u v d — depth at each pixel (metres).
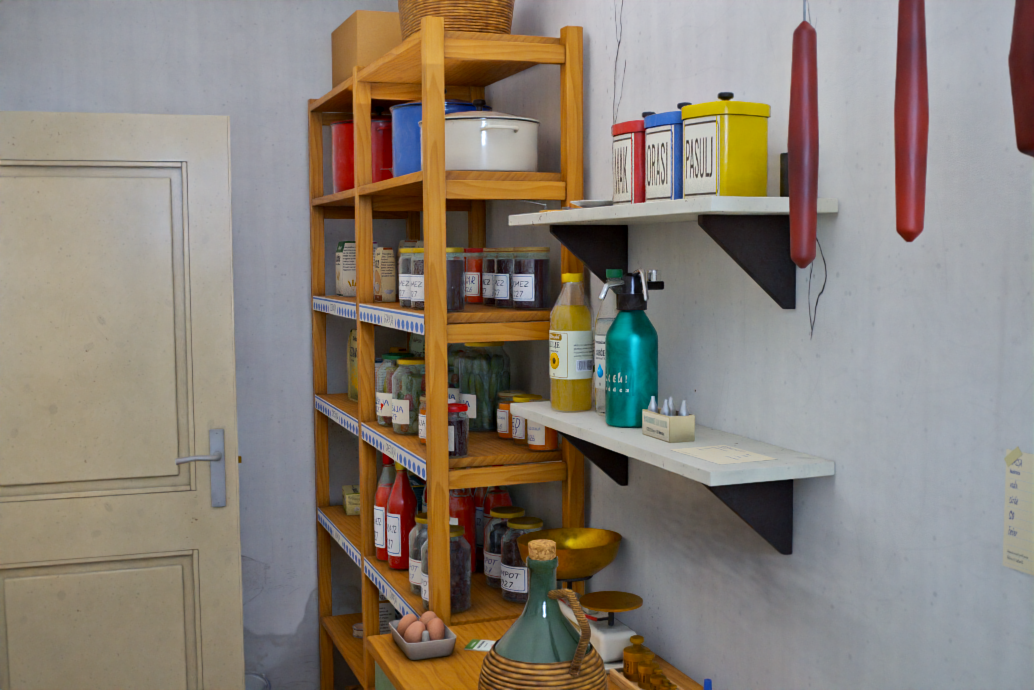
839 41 1.739
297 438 3.894
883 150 1.653
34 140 3.139
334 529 3.566
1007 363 1.440
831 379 1.789
